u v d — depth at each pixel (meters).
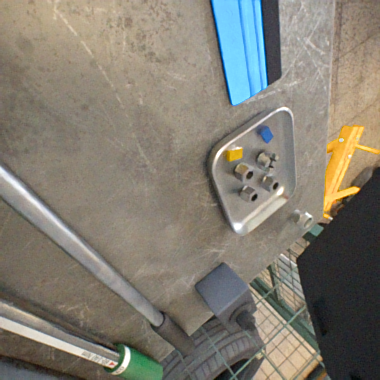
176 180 0.256
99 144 0.197
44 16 0.146
